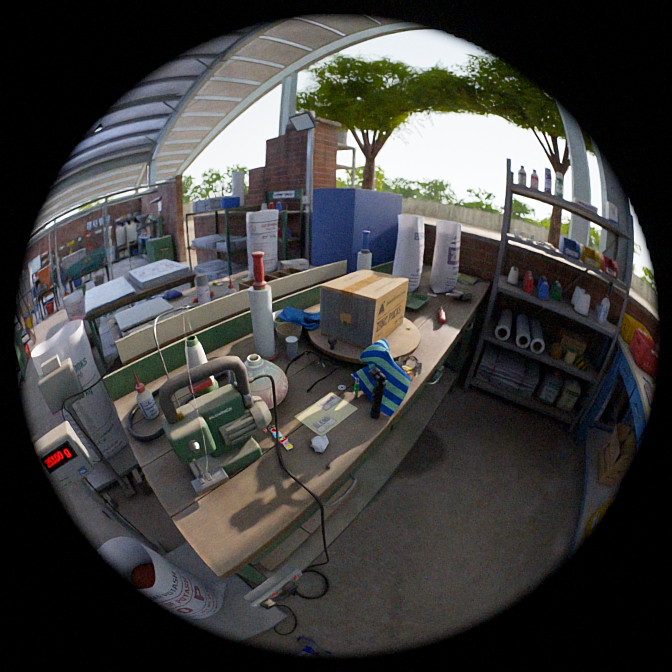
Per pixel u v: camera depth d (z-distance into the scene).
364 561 0.967
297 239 3.238
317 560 0.970
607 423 1.489
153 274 2.269
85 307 1.770
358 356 0.933
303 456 0.617
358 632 0.572
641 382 0.648
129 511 0.960
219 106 6.661
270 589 0.516
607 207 0.892
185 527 0.395
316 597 0.766
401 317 1.132
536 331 1.707
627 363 0.911
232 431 0.530
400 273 1.602
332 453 0.629
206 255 5.147
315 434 0.683
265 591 0.506
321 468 0.587
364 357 0.828
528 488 1.211
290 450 0.631
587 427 1.320
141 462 0.515
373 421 0.730
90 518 0.735
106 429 1.111
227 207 3.177
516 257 1.889
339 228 1.968
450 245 1.544
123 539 0.377
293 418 0.731
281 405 0.774
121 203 7.079
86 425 0.977
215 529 0.411
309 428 0.701
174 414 0.431
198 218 4.905
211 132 8.341
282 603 0.722
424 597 0.734
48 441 0.349
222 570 0.327
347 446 0.650
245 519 0.447
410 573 0.881
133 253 8.192
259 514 0.463
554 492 1.110
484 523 1.074
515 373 1.862
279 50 3.967
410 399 0.833
